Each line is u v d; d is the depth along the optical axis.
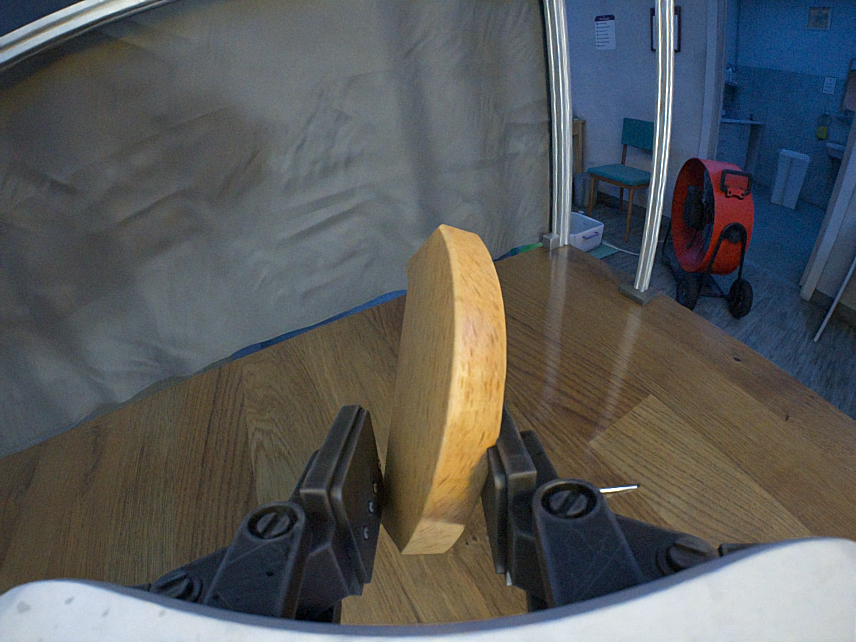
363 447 0.082
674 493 0.286
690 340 0.456
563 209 0.693
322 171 0.508
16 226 0.303
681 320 0.495
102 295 0.432
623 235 2.376
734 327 1.424
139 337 0.494
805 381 1.048
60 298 0.385
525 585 0.053
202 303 0.519
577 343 0.495
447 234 0.088
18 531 0.282
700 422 0.344
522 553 0.052
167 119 0.365
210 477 0.380
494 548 0.066
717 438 0.320
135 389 0.524
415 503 0.072
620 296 0.571
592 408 0.399
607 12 1.925
